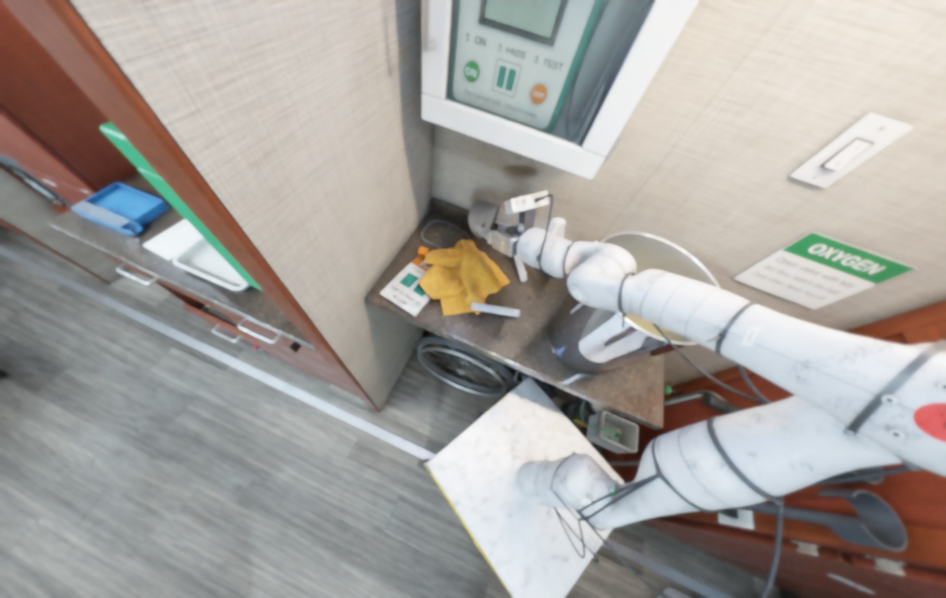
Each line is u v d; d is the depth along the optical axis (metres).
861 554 0.592
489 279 0.791
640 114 0.565
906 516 0.548
